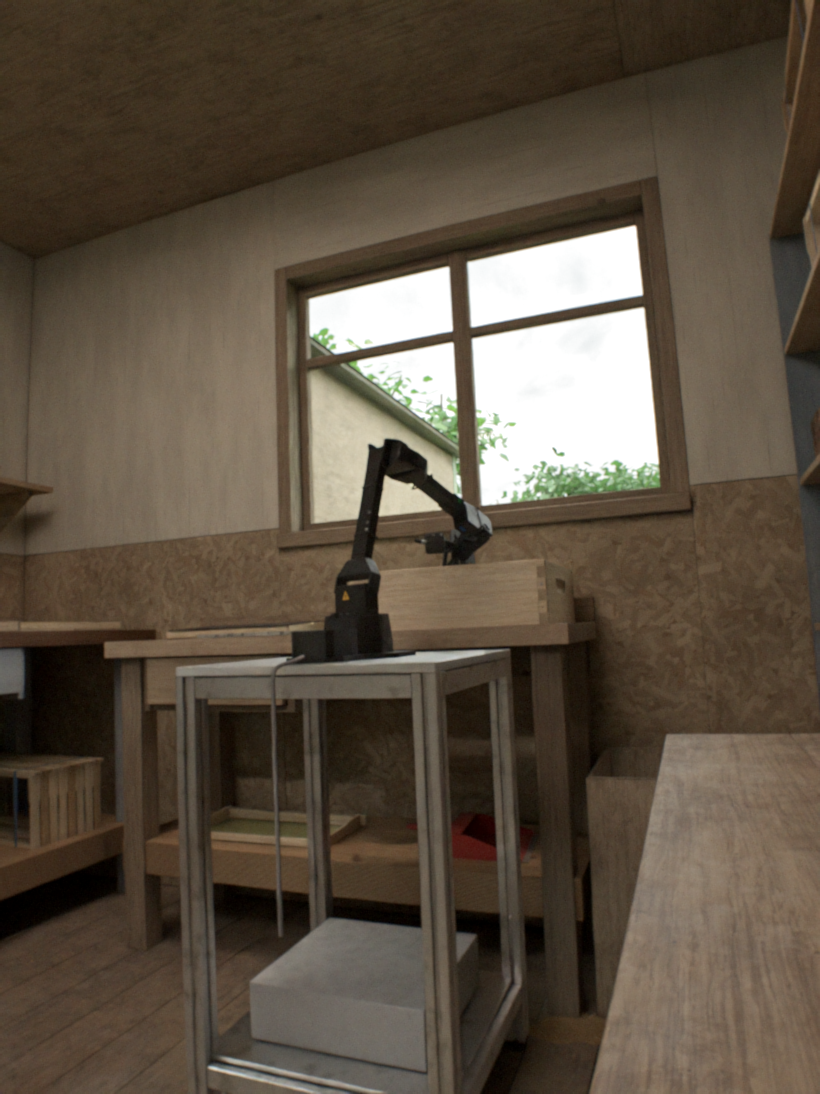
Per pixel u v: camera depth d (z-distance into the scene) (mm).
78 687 2697
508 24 1905
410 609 1720
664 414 1996
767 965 310
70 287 2901
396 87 2132
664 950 333
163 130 2264
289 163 2472
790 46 1493
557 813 1563
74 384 2841
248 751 2397
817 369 1817
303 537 2367
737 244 1960
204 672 1221
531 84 2137
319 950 1356
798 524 1848
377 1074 1109
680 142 2041
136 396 2712
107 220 2749
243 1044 1207
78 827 2281
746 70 1986
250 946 1954
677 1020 271
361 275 2484
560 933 1537
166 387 2661
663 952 331
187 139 2315
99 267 2850
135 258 2781
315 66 2032
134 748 2001
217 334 2595
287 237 2520
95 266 2859
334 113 2233
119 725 2464
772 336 1908
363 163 2432
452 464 5123
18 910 2245
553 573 1716
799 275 1850
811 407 1815
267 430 2478
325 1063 1144
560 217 2180
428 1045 1023
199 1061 1162
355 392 3655
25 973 1798
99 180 2498
